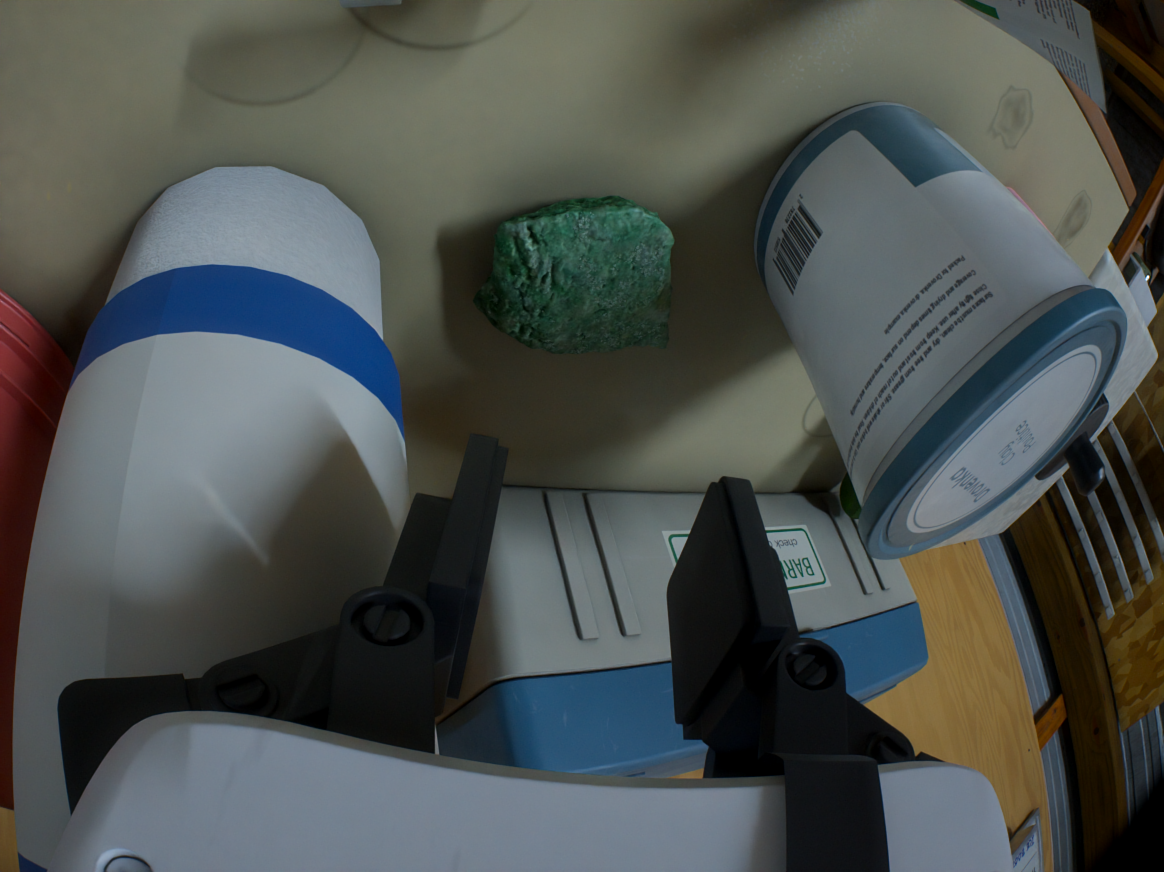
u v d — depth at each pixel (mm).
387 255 242
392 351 278
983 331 138
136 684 68
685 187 235
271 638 104
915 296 162
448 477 351
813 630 340
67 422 137
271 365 146
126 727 62
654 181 232
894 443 163
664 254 222
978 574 889
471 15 180
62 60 161
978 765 567
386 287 253
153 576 103
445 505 111
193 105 186
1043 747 768
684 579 117
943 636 746
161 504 113
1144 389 951
